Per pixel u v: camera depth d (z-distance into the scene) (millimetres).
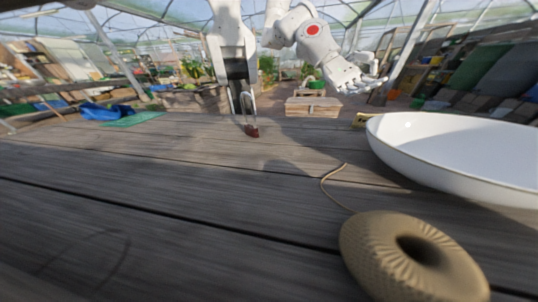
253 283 124
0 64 3208
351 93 340
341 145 325
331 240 152
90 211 194
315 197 202
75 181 249
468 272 83
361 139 347
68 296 113
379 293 91
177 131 433
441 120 267
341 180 232
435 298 76
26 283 112
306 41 341
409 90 3600
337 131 392
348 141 341
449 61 2792
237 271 132
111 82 3492
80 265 140
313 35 336
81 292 123
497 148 222
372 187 214
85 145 372
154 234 164
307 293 118
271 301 114
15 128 2403
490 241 146
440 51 3382
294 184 225
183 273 132
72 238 163
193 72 2201
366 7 4007
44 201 212
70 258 146
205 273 131
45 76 3848
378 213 119
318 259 138
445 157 250
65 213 193
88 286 126
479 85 2138
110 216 187
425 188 209
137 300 117
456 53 2790
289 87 5733
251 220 175
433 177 151
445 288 77
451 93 2574
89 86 3144
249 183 230
